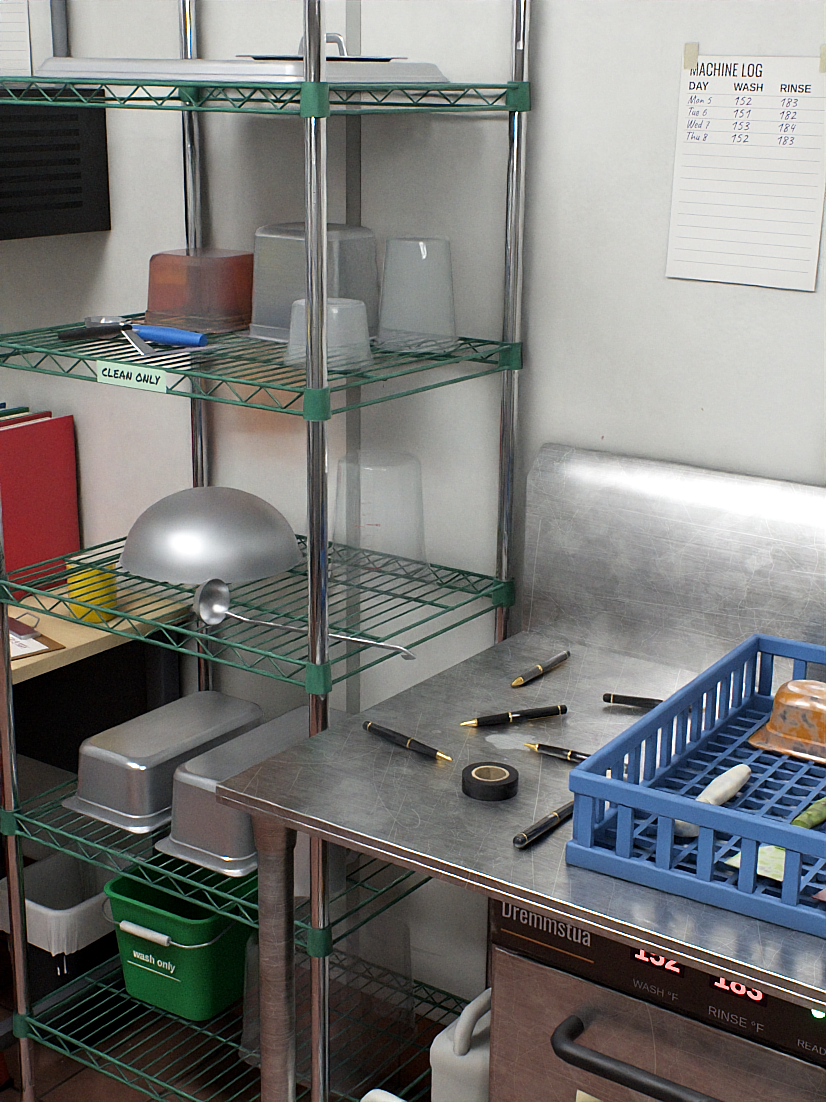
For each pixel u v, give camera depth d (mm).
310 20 1776
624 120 2092
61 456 2787
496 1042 1729
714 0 1988
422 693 2064
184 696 2812
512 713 1970
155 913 2460
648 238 2109
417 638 2483
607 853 1598
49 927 2697
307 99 1797
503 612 2332
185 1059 2782
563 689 2083
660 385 2146
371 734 1936
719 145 2023
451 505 2389
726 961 1461
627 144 2097
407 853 1655
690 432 2136
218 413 2617
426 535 2428
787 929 1509
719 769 1821
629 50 2066
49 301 2785
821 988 1414
